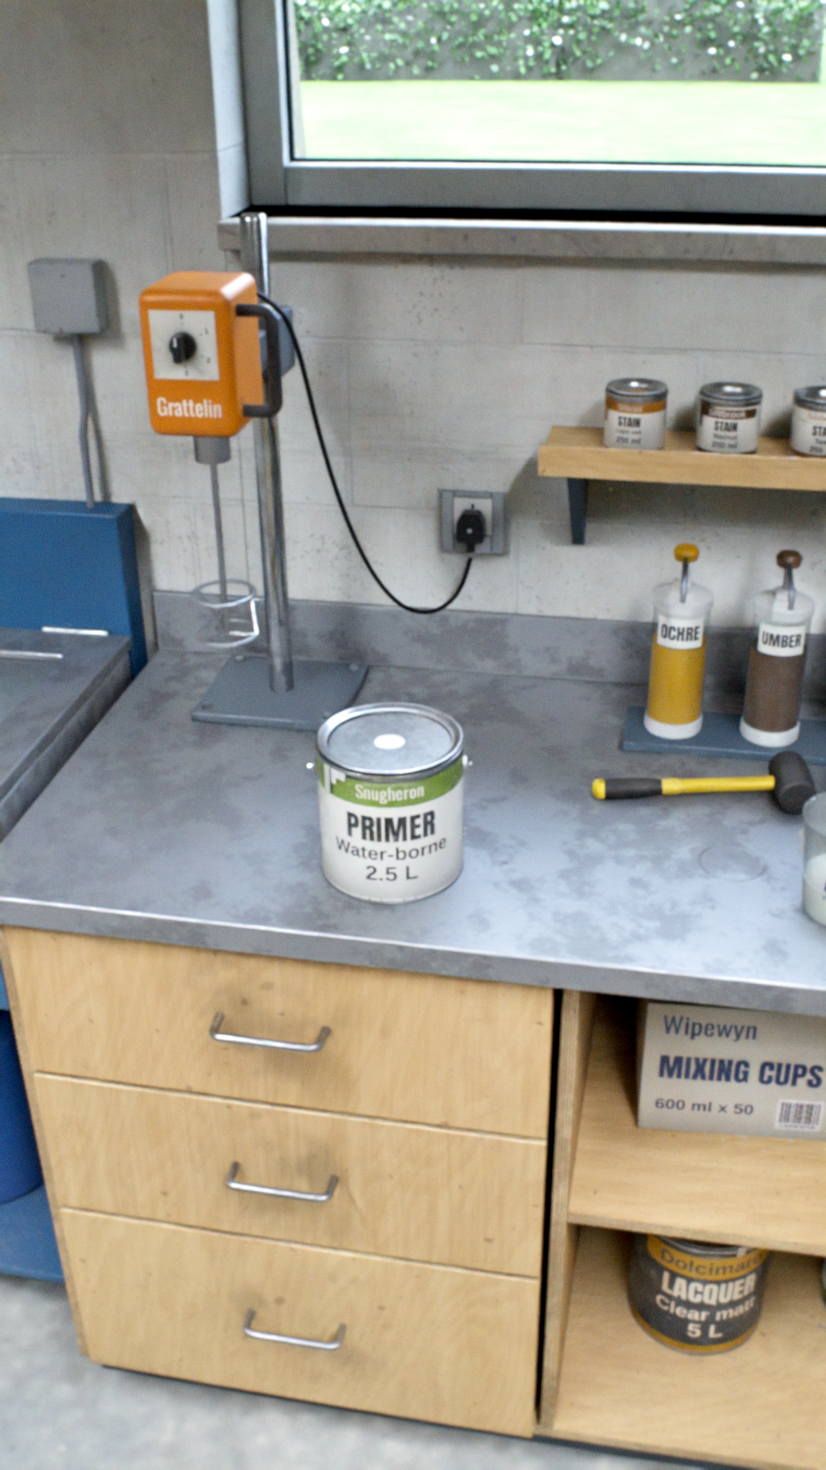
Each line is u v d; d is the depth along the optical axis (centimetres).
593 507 185.5
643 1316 194.8
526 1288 167.9
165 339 145.4
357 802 145.4
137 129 173.9
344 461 189.3
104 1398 199.9
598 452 166.0
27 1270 208.3
